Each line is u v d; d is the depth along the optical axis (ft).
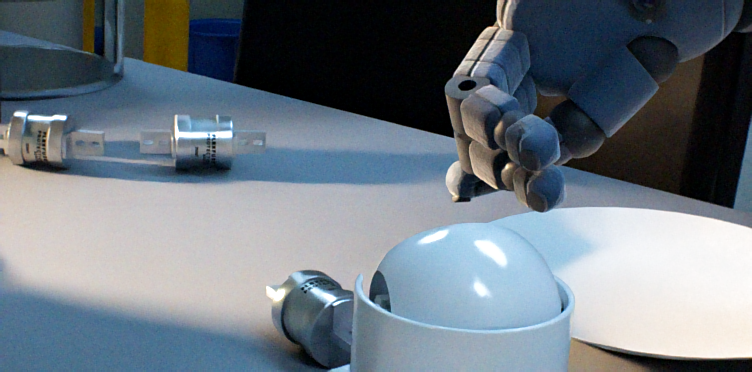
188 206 2.270
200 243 2.107
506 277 1.273
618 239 2.187
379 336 1.285
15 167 2.419
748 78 2.766
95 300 1.872
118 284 1.931
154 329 1.792
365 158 2.589
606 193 2.466
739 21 1.764
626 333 1.848
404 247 1.315
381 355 1.287
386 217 2.272
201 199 2.308
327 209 2.294
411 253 1.300
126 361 1.695
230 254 2.070
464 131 1.678
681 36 1.731
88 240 2.091
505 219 2.161
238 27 10.869
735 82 2.751
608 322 1.881
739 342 1.837
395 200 2.360
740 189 6.870
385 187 2.426
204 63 10.365
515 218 2.173
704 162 2.756
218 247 2.095
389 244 2.150
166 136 2.441
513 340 1.253
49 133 2.376
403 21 3.194
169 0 7.912
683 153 2.766
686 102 2.754
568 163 2.939
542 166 1.580
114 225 2.162
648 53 1.733
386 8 3.223
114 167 2.451
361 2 3.270
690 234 2.194
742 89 2.770
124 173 2.420
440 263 1.277
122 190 2.330
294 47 3.413
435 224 2.252
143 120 2.760
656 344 1.817
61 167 2.414
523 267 1.288
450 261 1.276
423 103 3.173
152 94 2.963
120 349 1.727
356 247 2.129
